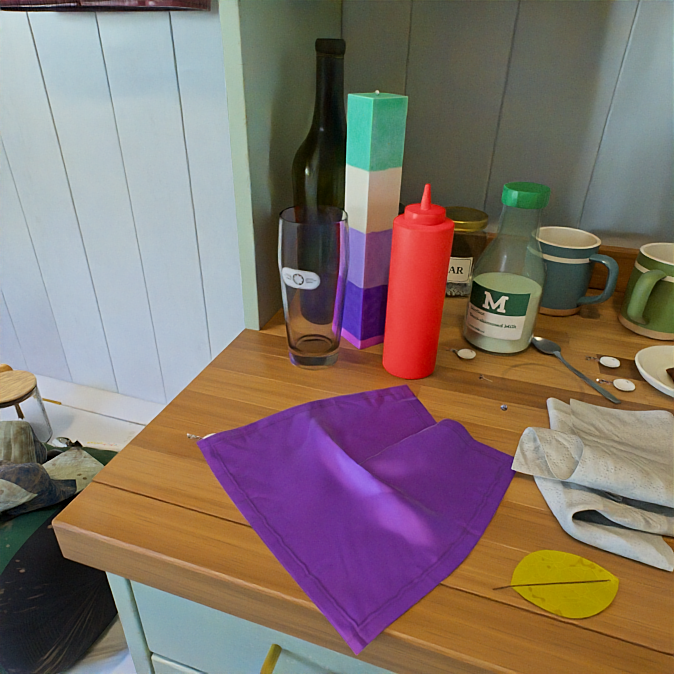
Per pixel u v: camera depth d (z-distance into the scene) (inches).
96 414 44.37
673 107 24.47
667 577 13.44
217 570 13.31
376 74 27.75
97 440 41.56
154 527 14.43
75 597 24.41
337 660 15.49
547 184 27.67
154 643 18.81
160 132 33.36
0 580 21.77
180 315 40.19
